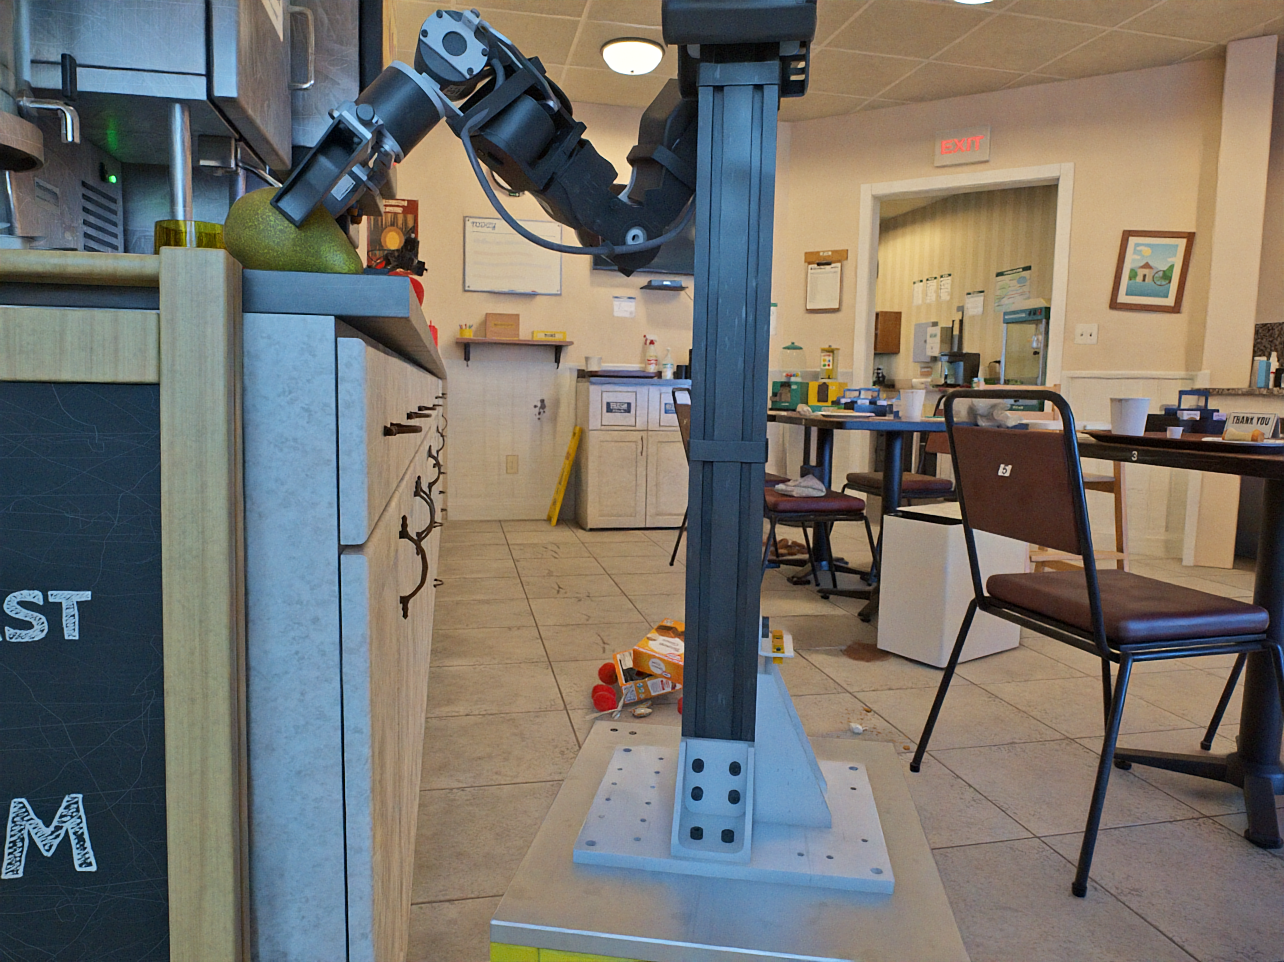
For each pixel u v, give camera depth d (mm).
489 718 2148
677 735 895
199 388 532
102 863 533
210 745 540
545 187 767
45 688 523
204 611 537
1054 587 1689
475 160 703
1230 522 4232
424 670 1826
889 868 631
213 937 543
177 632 534
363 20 1459
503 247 5223
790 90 728
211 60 1044
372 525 649
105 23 1012
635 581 3729
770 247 650
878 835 678
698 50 701
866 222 5307
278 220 632
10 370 509
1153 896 1422
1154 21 3897
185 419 531
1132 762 1898
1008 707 2295
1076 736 2104
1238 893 1432
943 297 7551
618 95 5100
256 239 633
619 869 641
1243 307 4136
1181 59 4314
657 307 5475
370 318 610
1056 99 4698
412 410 1305
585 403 5055
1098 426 3064
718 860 638
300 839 625
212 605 538
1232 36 4033
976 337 7080
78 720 528
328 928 637
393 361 883
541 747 1981
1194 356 4443
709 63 644
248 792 614
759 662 715
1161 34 4028
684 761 678
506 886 1423
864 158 5298
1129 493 4651
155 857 540
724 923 577
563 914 584
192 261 529
